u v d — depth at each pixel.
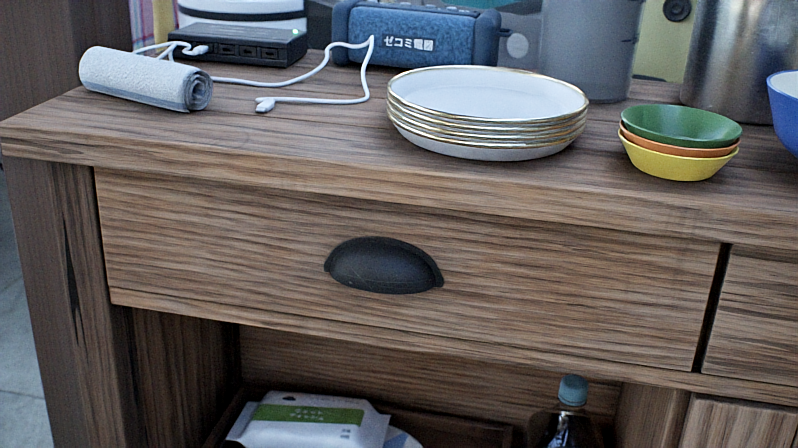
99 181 0.690
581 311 0.646
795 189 0.593
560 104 0.690
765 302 0.611
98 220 0.711
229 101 0.736
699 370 0.657
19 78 0.848
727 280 0.610
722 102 0.747
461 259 0.649
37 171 0.892
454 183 0.592
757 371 0.636
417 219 0.642
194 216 0.684
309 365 1.107
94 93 0.743
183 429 0.994
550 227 0.622
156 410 0.911
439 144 0.611
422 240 0.649
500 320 0.665
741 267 0.603
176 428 0.972
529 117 0.650
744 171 0.624
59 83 0.841
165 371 0.922
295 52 0.874
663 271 0.617
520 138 0.595
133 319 0.799
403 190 0.603
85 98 0.732
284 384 1.130
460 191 0.594
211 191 0.671
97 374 0.782
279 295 0.699
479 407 1.078
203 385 1.042
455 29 0.824
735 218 0.559
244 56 0.860
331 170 0.608
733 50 0.726
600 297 0.637
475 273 0.651
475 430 1.063
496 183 0.585
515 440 1.088
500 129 0.590
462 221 0.635
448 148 0.611
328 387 1.116
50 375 1.017
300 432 0.980
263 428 0.985
